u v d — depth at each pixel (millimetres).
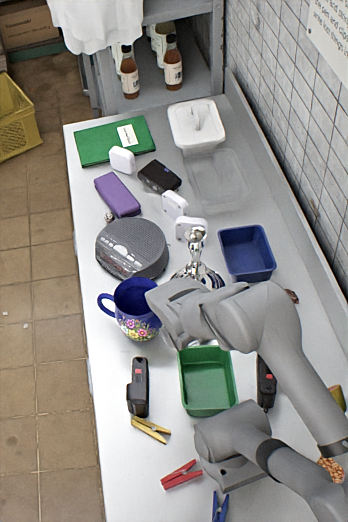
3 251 2646
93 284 1337
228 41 1657
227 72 1607
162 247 1289
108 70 1751
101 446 1077
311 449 978
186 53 2008
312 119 1123
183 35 2089
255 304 636
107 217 1431
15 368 2216
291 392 603
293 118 1231
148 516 974
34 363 2210
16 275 2530
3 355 2269
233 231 1286
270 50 1301
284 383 611
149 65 2013
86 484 1856
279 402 1047
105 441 1081
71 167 1631
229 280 1251
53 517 1812
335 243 1114
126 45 1653
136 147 1598
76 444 1954
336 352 1082
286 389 609
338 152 1026
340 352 1080
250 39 1439
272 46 1282
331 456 566
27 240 2655
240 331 631
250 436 834
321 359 1081
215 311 713
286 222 1305
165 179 1461
